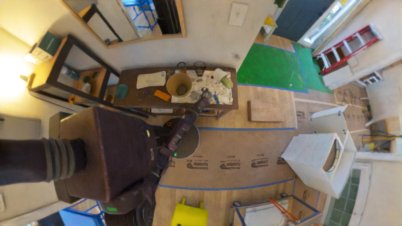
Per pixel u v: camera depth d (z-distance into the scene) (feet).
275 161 4.457
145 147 0.846
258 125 4.835
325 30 3.971
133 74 2.527
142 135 0.857
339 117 2.687
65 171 0.246
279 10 4.137
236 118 4.913
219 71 2.195
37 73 0.855
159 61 2.415
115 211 0.395
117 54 1.969
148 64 2.509
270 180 4.265
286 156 4.140
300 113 4.929
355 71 2.944
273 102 4.687
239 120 4.893
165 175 4.402
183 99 2.358
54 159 0.208
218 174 4.411
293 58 5.710
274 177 4.287
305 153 3.227
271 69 5.466
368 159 1.919
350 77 3.371
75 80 2.212
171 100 2.356
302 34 5.215
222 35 1.629
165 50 2.040
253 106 4.641
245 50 1.936
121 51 1.898
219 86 2.415
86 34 1.191
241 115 4.940
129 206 0.453
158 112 4.246
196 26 1.468
